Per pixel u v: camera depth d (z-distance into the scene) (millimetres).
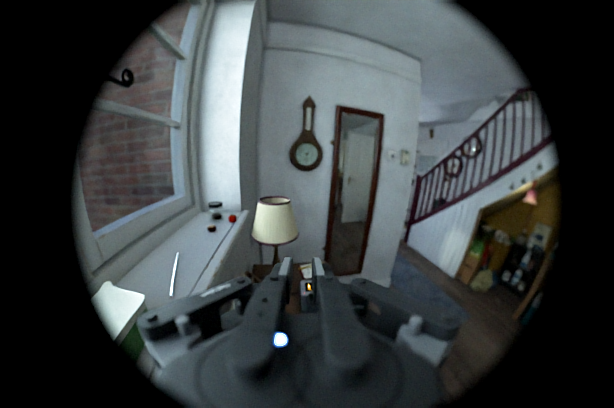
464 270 1669
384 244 1519
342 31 917
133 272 242
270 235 589
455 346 891
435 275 1867
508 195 1198
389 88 1120
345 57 981
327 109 1081
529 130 1210
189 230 476
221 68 512
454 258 1798
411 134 1267
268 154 1086
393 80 1106
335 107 1088
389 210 1421
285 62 929
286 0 626
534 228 1233
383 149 1251
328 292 68
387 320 65
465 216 1685
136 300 137
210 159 606
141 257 285
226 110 568
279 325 52
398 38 887
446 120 2514
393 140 1248
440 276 1837
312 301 594
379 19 735
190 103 490
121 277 212
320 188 1230
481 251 1498
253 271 762
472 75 1024
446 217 1975
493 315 1067
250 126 815
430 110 2245
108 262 193
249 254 846
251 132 857
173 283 245
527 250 1221
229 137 601
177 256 326
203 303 57
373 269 1582
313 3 656
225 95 549
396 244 1557
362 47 986
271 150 1083
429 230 2272
